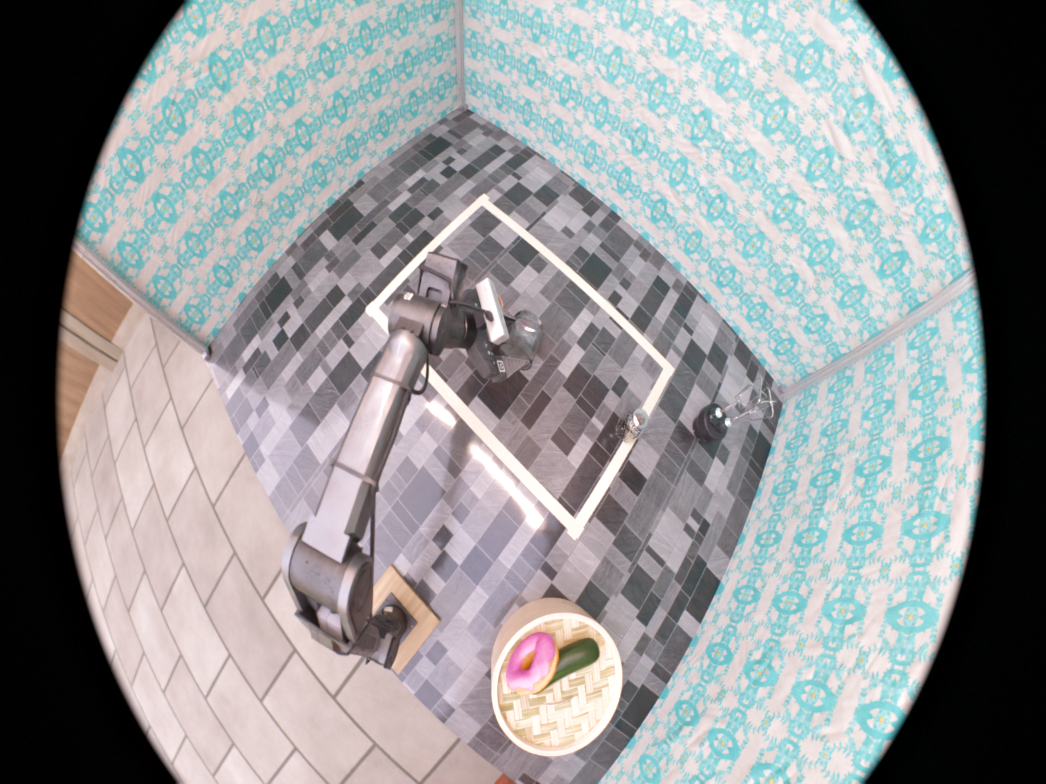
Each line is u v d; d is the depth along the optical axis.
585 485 0.695
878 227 0.361
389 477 0.659
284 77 0.476
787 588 0.451
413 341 0.358
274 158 0.589
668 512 0.694
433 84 0.857
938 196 0.214
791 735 0.257
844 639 0.274
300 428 0.662
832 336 0.588
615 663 0.500
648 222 0.859
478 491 0.671
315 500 0.625
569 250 0.861
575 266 0.847
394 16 0.584
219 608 1.171
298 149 0.635
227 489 1.360
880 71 0.201
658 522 0.686
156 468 1.292
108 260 0.299
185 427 1.402
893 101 0.210
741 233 0.656
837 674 0.252
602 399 0.752
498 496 0.673
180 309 0.545
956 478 0.184
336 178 0.803
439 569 0.620
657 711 0.546
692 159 0.632
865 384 0.481
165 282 0.471
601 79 0.646
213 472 1.369
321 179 0.759
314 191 0.763
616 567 0.653
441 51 0.783
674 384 0.783
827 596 0.351
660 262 0.888
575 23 0.570
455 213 0.862
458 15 0.708
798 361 0.719
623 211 0.899
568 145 0.868
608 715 0.466
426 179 0.893
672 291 0.864
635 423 0.639
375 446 0.304
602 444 0.723
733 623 0.533
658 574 0.654
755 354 0.839
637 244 0.897
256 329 0.714
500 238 0.850
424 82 0.825
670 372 0.791
